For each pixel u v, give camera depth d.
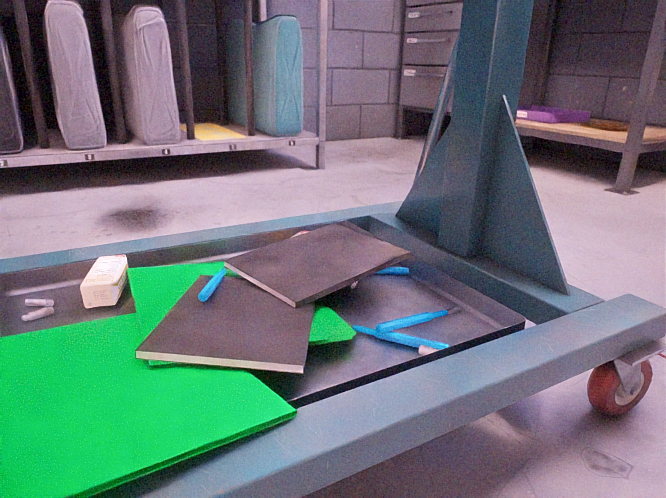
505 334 0.593
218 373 0.488
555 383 0.549
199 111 2.476
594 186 1.980
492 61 0.686
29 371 0.472
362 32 2.778
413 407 0.453
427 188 0.894
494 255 0.779
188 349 0.501
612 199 1.798
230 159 2.336
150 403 0.430
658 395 0.743
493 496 0.565
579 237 1.402
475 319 0.671
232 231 0.891
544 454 0.627
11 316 0.653
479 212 0.772
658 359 0.833
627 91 2.350
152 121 1.779
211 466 0.383
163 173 2.037
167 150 1.819
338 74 2.785
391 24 2.848
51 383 0.453
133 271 0.727
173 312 0.582
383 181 1.985
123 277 0.714
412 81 2.801
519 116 2.388
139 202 1.638
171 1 2.255
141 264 0.792
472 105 0.727
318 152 2.139
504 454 0.625
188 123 1.939
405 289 0.753
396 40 2.898
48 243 1.274
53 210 1.537
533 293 0.679
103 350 0.522
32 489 0.325
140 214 1.518
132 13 1.673
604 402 0.667
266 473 0.378
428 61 2.661
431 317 0.648
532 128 2.201
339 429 0.424
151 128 1.786
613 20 2.354
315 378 0.541
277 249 0.767
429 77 2.674
